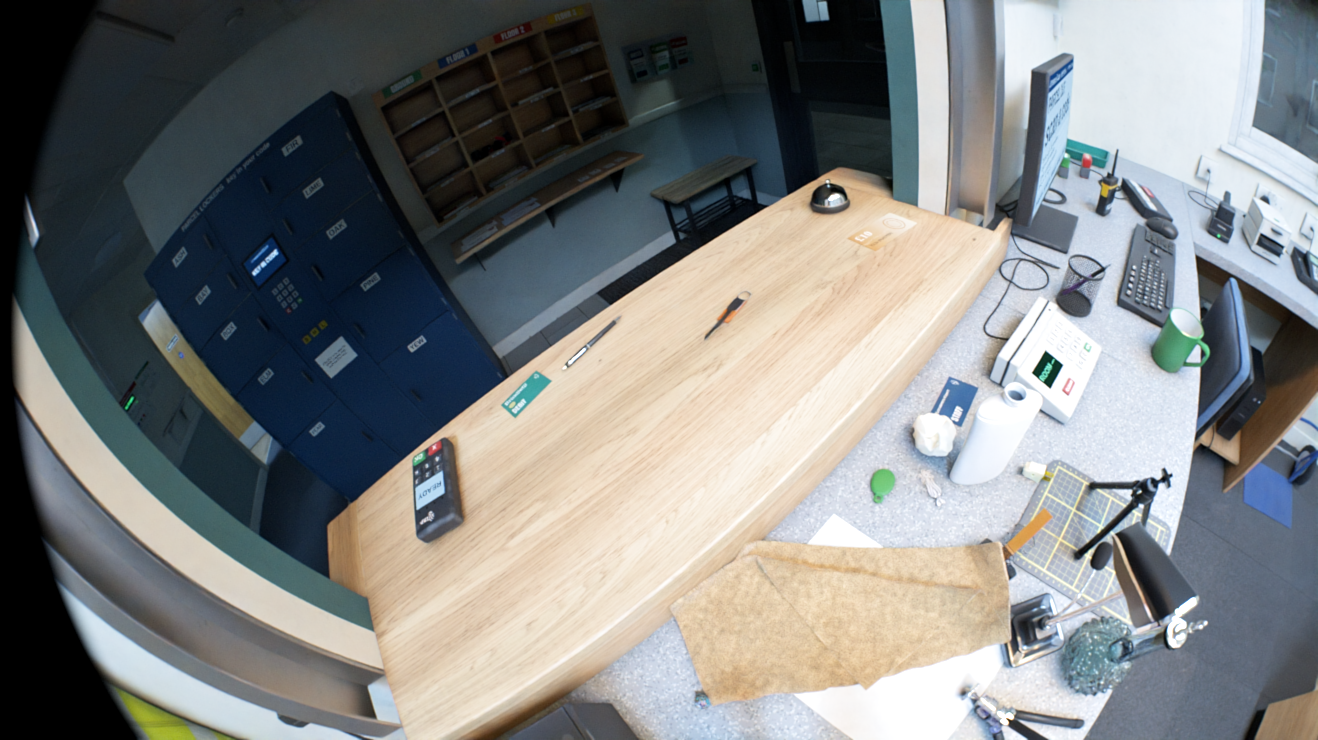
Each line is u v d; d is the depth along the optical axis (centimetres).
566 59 192.1
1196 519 82.5
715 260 77.1
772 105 247.2
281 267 103.4
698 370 57.1
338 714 15.5
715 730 32.4
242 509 148.3
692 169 286.1
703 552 38.2
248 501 160.5
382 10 110.6
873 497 50.9
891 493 51.0
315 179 103.4
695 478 44.8
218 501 123.7
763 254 75.3
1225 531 71.6
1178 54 67.0
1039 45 87.4
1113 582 31.5
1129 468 41.3
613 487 45.6
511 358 241.5
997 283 75.7
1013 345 56.2
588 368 62.1
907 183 77.1
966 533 44.0
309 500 176.2
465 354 186.3
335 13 92.9
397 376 162.4
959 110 60.9
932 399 60.2
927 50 55.4
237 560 16.7
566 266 253.6
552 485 47.1
